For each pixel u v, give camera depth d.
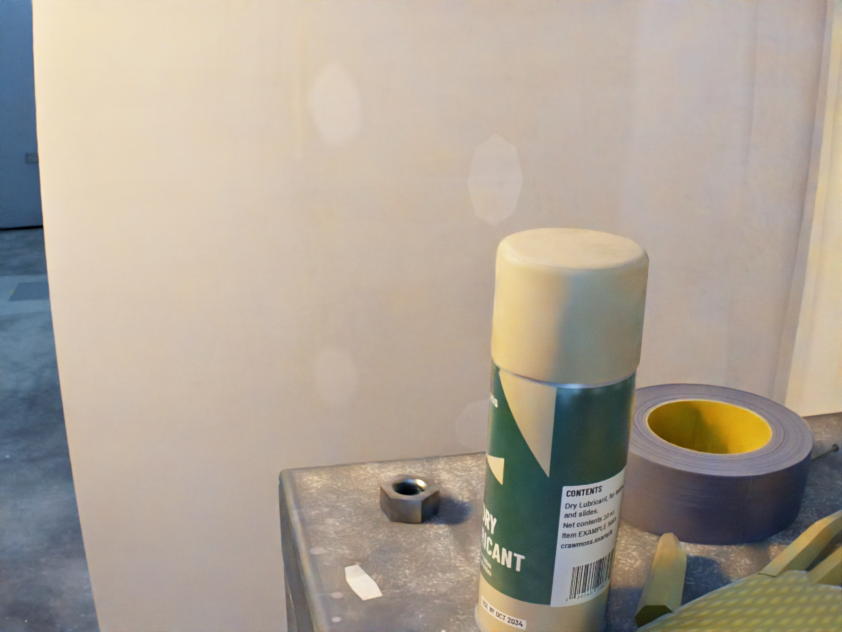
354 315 1.133
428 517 0.593
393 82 1.049
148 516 1.161
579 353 0.415
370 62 1.036
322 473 0.642
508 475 0.448
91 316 1.060
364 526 0.583
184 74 0.994
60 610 1.590
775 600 0.475
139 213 1.034
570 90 1.098
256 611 1.243
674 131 1.144
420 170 1.091
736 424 0.641
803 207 1.222
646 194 1.164
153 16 0.965
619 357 0.422
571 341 0.414
